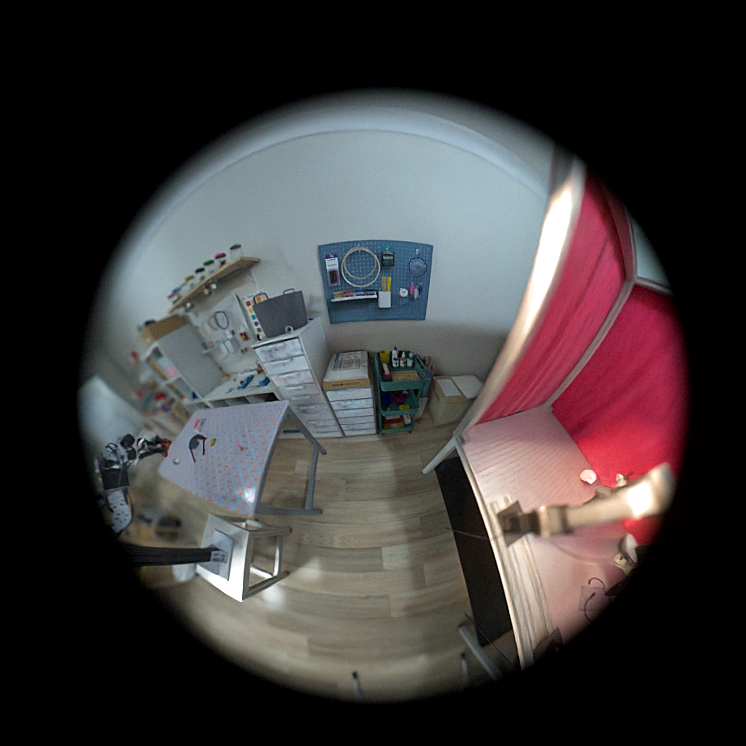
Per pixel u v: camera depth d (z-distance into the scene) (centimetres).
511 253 51.0
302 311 62.7
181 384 58.0
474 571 35.2
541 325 22.6
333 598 34.1
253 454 43.8
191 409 80.2
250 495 31.4
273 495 84.6
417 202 36.0
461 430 51.0
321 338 88.5
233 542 27.1
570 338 24.7
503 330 103.7
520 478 36.1
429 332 105.3
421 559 57.0
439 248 57.9
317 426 116.2
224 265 30.5
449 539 65.3
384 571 51.9
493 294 78.9
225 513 58.3
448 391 119.8
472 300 84.5
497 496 33.7
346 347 107.9
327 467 110.8
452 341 112.6
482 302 85.0
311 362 72.3
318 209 34.3
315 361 78.2
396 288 76.7
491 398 36.4
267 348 56.2
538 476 34.2
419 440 131.7
